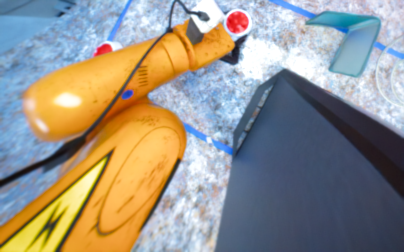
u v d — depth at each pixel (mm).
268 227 99
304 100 158
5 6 957
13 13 982
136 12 395
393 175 51
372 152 59
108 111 108
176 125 119
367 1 416
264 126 235
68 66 113
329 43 380
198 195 276
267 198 112
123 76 126
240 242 127
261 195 122
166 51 182
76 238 74
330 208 66
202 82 349
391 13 407
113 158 83
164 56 173
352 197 59
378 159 56
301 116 143
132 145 89
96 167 80
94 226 76
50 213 72
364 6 411
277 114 212
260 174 144
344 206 61
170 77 181
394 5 414
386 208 51
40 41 366
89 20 385
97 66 116
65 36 370
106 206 78
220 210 271
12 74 344
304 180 86
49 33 373
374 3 414
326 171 75
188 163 291
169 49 183
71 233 73
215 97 340
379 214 52
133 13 394
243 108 334
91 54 356
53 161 100
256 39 381
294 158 108
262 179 134
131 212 83
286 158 118
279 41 380
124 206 81
